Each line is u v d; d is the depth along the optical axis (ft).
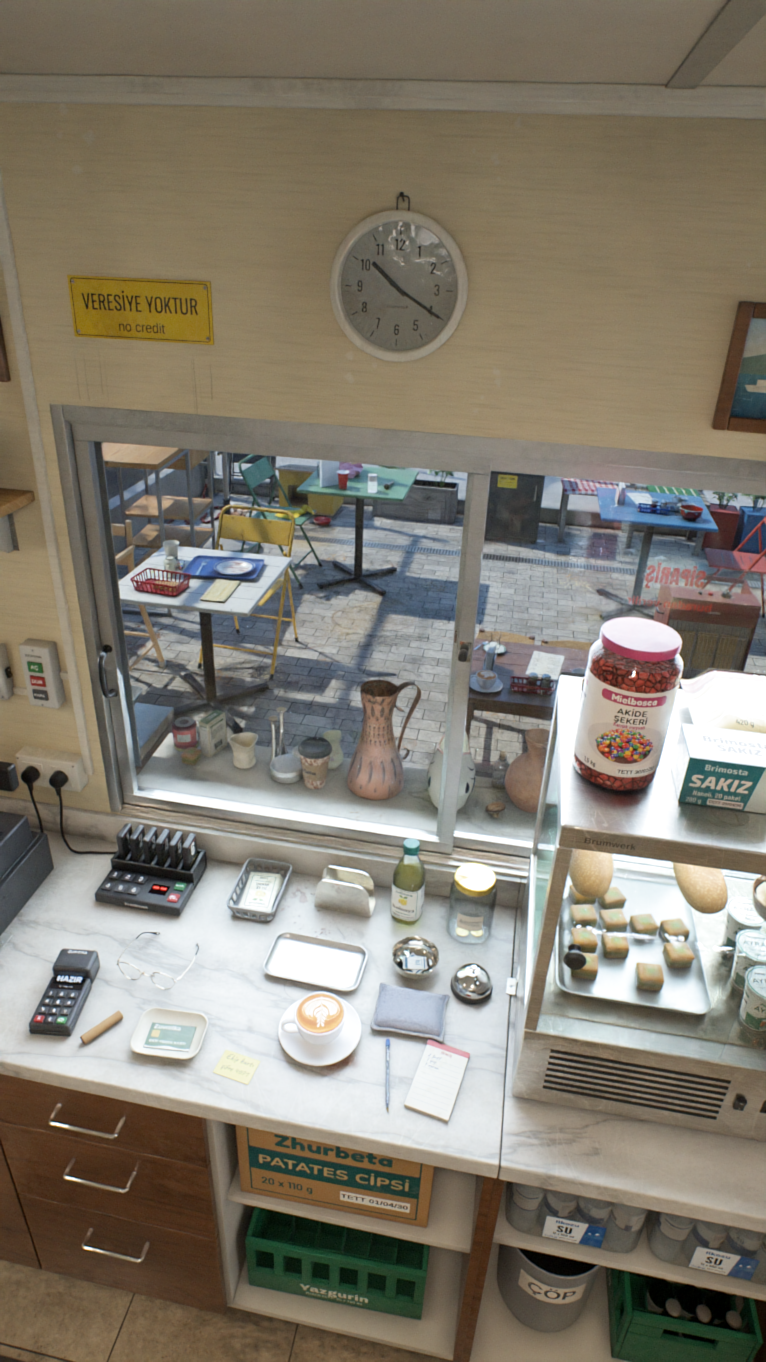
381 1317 5.911
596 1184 4.266
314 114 3.983
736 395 4.193
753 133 3.701
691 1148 4.452
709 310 4.063
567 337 4.242
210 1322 6.164
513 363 4.349
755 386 4.157
